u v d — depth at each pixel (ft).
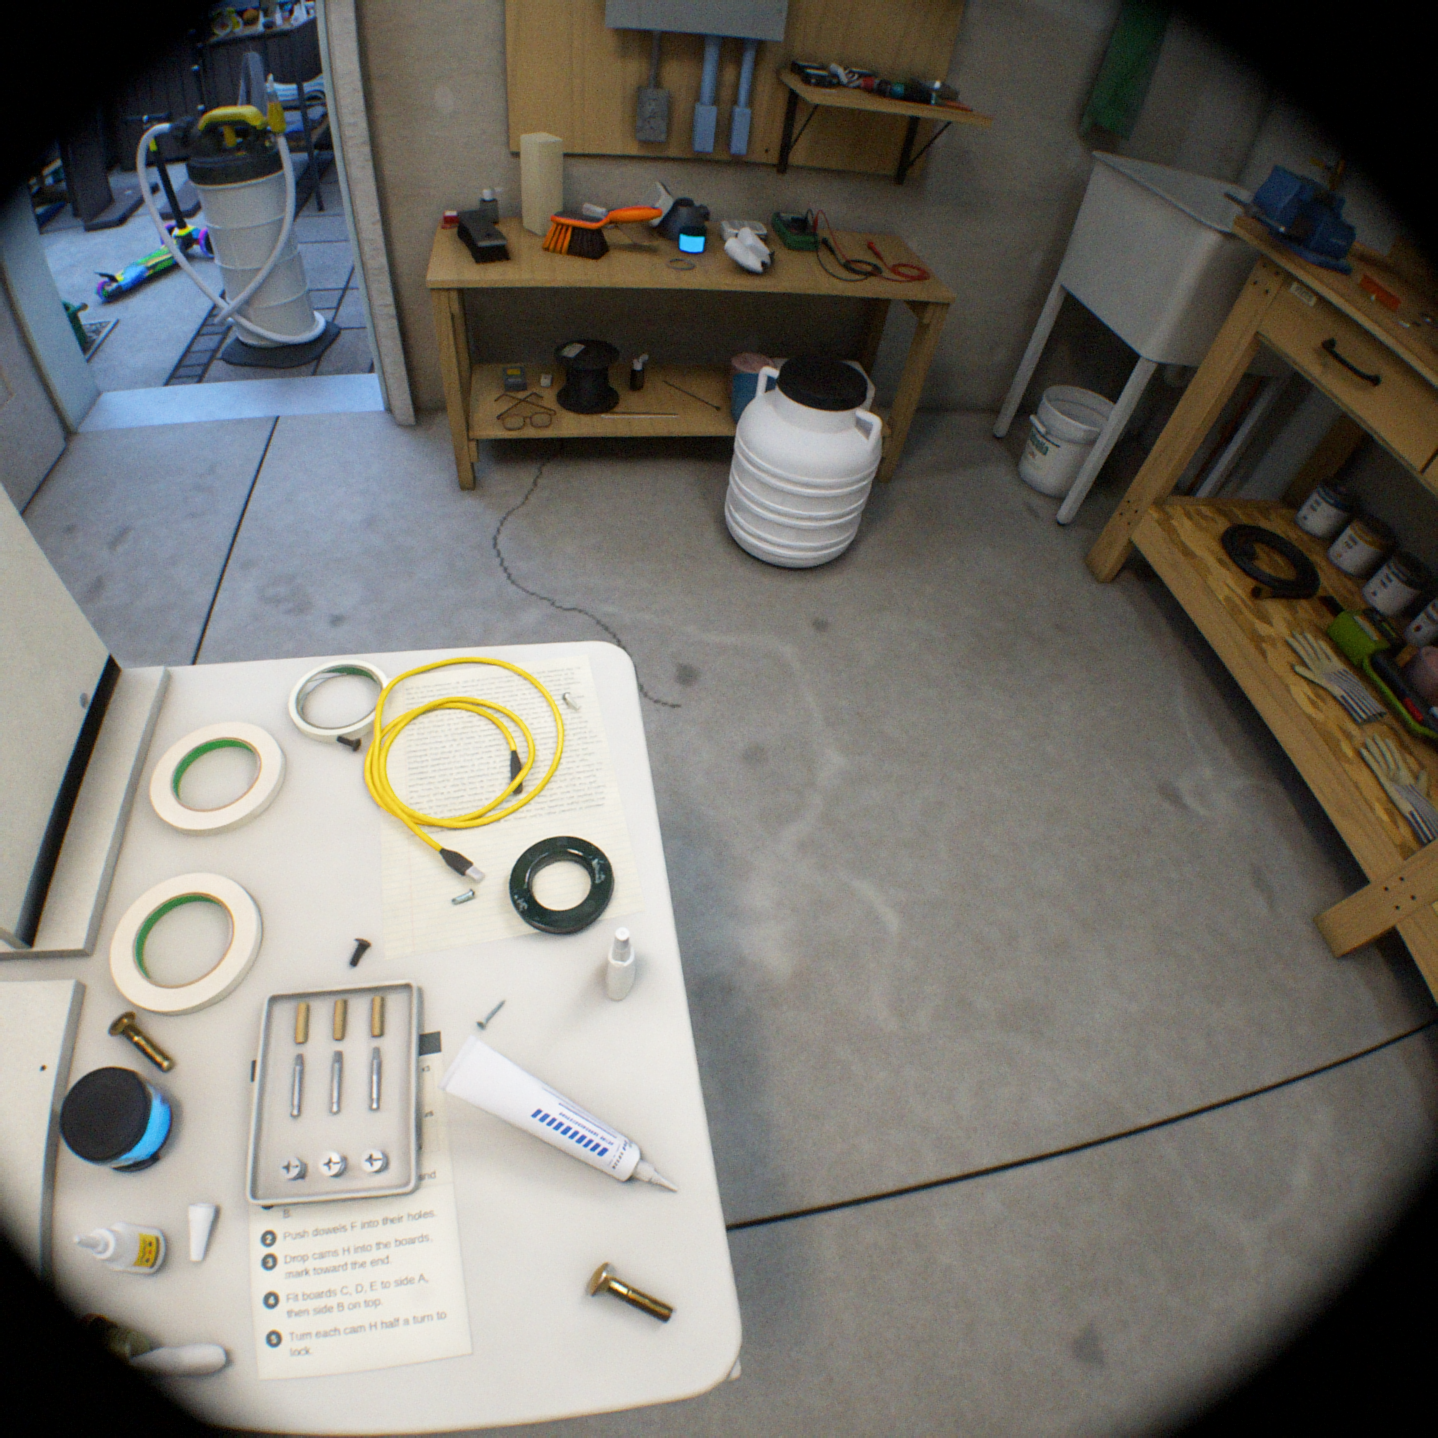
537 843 2.087
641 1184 1.643
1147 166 5.724
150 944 1.839
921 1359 2.978
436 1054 1.768
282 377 7.260
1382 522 5.358
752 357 6.605
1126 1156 3.580
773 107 5.431
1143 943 4.345
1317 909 4.591
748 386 6.440
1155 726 5.453
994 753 5.137
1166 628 6.170
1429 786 4.199
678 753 4.873
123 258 9.041
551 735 2.383
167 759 2.138
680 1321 1.478
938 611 5.982
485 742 2.342
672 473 6.780
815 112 5.498
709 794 4.702
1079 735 5.319
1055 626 6.021
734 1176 3.407
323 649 5.116
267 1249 1.462
